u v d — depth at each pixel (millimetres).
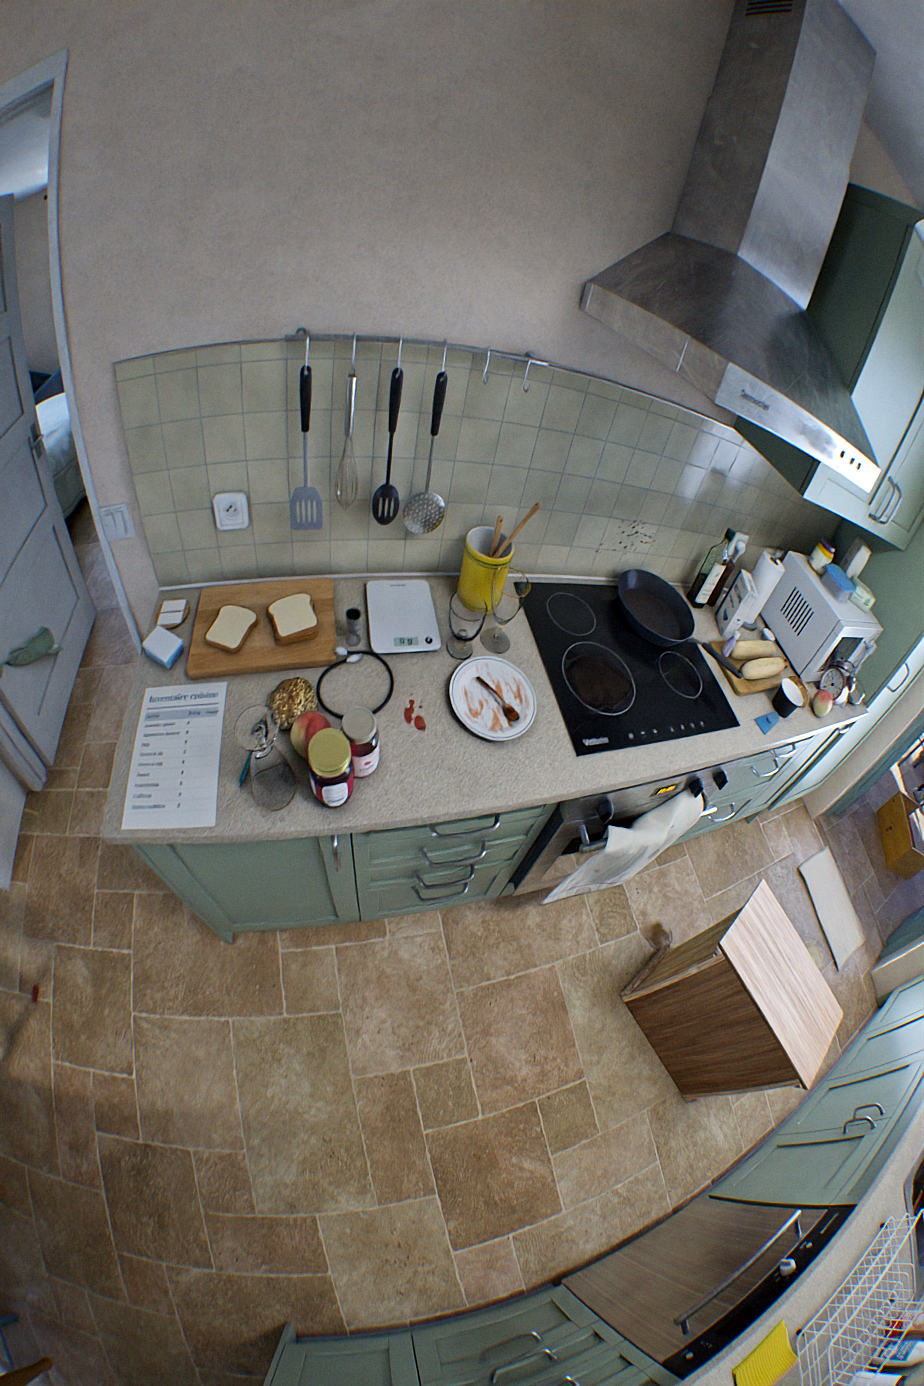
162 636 862
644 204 642
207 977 1218
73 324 486
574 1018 1430
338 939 1436
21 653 1172
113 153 302
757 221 488
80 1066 836
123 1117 810
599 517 1223
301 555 1063
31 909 1052
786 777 1736
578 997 1480
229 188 465
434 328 784
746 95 359
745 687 1234
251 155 436
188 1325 412
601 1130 1184
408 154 522
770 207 464
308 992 1300
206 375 691
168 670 854
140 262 483
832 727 1306
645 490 1189
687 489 1215
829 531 1503
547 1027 1397
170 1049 1025
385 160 521
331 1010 1286
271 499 934
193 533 917
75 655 1685
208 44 237
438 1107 1170
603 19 332
